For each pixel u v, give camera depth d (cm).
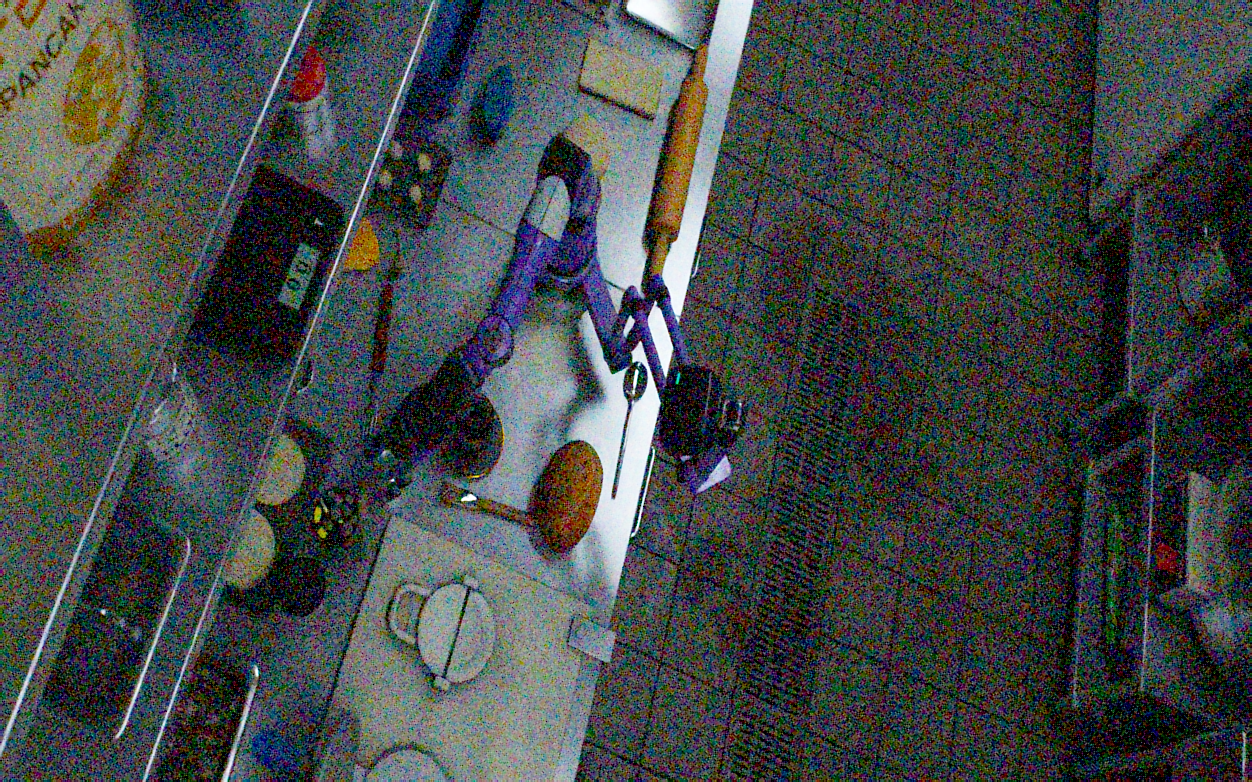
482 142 165.5
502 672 138.4
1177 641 217.4
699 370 109.1
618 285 163.0
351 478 144.0
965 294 282.5
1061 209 299.6
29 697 57.4
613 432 154.9
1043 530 264.9
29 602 58.2
